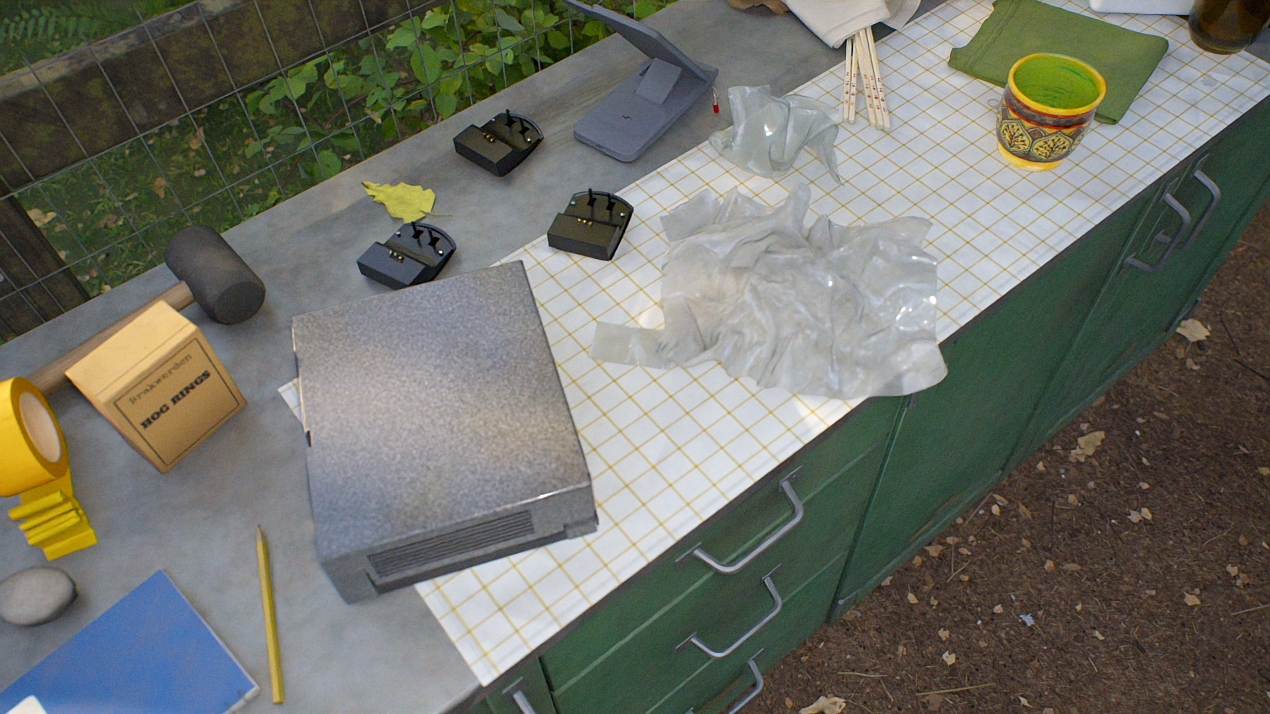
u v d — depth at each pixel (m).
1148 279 1.394
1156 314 1.613
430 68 1.689
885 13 1.115
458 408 0.755
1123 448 1.779
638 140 1.028
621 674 0.993
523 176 1.019
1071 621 1.596
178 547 0.782
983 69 1.075
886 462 1.102
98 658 0.721
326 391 0.769
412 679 0.713
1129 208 1.063
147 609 0.742
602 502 0.791
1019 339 1.148
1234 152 1.232
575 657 0.871
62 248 2.165
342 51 2.514
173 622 0.735
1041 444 1.676
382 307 0.817
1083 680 1.540
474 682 0.710
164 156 2.332
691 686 1.216
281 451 0.831
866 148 1.024
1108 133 1.025
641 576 0.779
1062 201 0.970
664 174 1.012
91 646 0.727
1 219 0.918
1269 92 1.054
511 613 0.739
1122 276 1.251
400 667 0.719
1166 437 1.792
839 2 1.137
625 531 0.775
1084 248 1.074
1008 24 1.124
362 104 2.420
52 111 0.887
